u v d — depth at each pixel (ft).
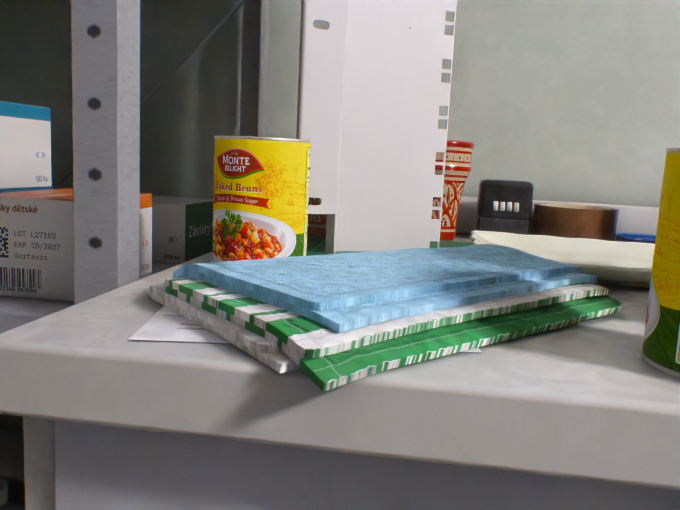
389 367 0.891
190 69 2.879
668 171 0.957
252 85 2.729
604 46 2.616
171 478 1.022
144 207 2.128
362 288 1.048
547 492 0.936
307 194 1.635
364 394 0.867
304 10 1.738
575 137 2.681
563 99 2.667
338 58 1.788
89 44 1.459
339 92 1.804
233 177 1.542
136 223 1.605
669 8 2.562
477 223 2.541
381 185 1.991
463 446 0.857
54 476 1.068
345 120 1.918
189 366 0.899
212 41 2.847
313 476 0.986
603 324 1.230
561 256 1.999
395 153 1.991
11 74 3.006
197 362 0.900
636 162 2.659
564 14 2.622
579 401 0.828
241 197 1.540
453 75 2.718
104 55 1.458
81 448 1.038
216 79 2.868
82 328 1.026
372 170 1.973
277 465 0.992
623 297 1.511
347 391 0.870
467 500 0.955
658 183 2.658
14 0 2.954
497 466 0.855
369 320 0.935
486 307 1.091
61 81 2.975
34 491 1.078
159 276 1.486
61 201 1.708
